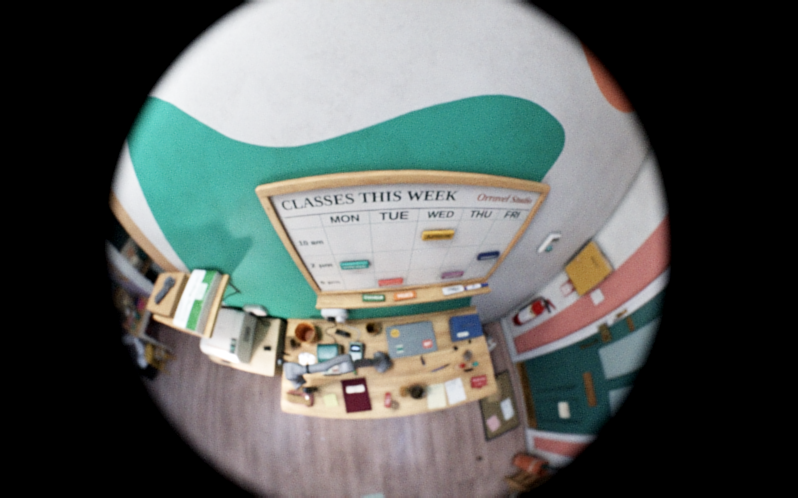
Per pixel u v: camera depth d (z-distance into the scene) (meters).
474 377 0.865
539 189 0.407
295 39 0.144
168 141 0.180
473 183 0.395
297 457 0.811
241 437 0.788
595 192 0.425
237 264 0.586
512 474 0.556
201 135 0.217
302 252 0.549
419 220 0.491
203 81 0.132
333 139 0.311
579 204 0.480
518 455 0.695
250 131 0.257
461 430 1.062
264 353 0.885
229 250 0.518
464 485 0.608
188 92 0.130
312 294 0.812
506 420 1.039
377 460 0.892
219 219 0.407
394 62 0.206
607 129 0.216
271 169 0.335
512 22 0.106
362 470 0.806
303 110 0.255
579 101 0.193
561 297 0.979
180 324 0.394
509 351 1.541
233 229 0.448
